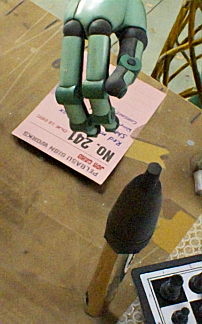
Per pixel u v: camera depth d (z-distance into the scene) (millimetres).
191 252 657
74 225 654
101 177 679
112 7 432
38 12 798
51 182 676
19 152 689
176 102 755
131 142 716
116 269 513
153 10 1967
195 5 956
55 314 602
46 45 771
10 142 693
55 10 1907
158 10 1971
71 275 625
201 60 1889
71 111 436
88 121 446
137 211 434
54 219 654
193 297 602
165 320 586
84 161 688
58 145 693
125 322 608
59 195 669
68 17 436
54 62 759
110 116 436
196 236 667
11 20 785
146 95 753
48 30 785
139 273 606
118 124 452
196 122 744
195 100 1309
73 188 676
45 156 691
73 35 429
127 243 463
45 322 597
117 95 410
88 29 431
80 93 433
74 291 617
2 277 614
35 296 609
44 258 630
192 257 622
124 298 621
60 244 641
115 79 408
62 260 632
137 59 423
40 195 666
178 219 675
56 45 774
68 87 429
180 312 573
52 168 685
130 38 434
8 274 616
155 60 1861
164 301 596
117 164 699
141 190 426
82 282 623
